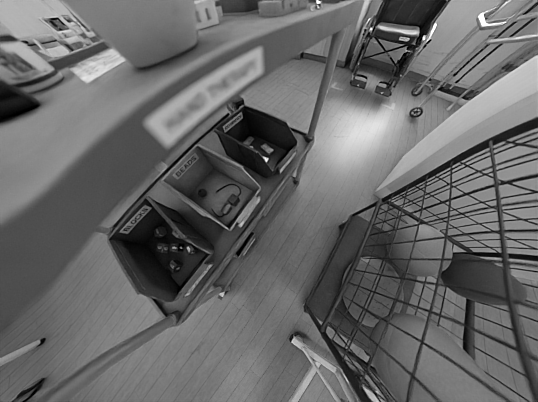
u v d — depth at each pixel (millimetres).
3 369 648
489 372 500
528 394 479
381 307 523
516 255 323
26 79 133
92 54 205
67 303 762
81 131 77
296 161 468
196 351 642
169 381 581
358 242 697
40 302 776
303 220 893
